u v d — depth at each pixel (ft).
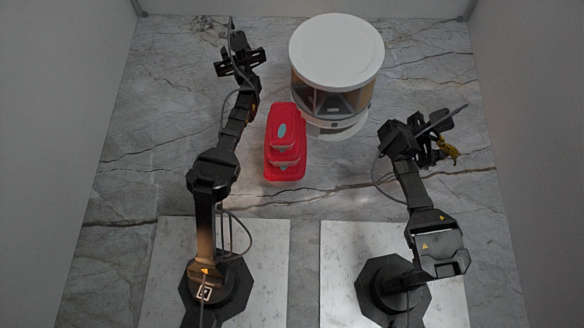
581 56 3.115
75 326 3.776
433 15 5.334
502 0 4.388
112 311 3.829
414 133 3.198
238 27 5.368
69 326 3.777
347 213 4.216
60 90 3.781
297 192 4.327
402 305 3.508
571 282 3.162
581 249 3.058
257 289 3.846
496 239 4.074
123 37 5.052
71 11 3.929
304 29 3.996
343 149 4.546
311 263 3.996
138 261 4.031
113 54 4.800
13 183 3.201
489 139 4.573
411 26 5.329
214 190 2.867
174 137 4.647
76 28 4.020
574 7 3.213
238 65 3.706
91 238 4.141
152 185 4.389
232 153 3.100
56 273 3.793
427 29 5.302
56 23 3.699
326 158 4.500
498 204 4.235
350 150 4.539
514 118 4.068
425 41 5.214
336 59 3.842
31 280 3.446
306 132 4.591
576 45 3.175
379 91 4.884
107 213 4.256
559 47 3.385
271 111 3.852
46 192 3.613
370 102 4.413
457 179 4.365
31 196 3.416
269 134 3.750
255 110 3.547
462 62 5.056
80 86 4.113
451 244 2.521
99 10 4.455
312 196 4.305
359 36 3.963
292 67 3.879
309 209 4.241
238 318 3.736
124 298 3.878
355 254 3.977
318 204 4.264
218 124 4.715
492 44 4.590
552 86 3.464
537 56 3.699
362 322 3.705
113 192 4.360
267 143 3.936
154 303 3.805
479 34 4.940
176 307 3.786
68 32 3.887
